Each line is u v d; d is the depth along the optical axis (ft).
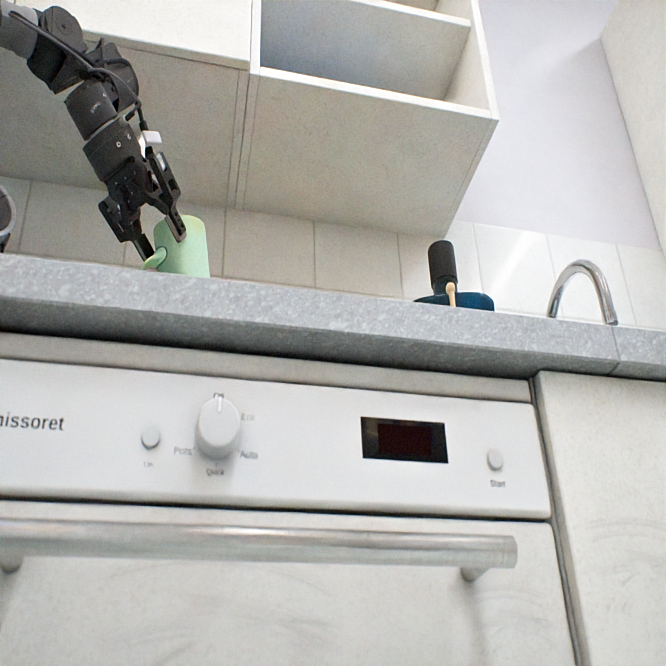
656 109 5.714
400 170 4.460
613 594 2.018
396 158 4.378
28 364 1.903
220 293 2.054
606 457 2.220
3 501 1.751
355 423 2.071
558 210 5.468
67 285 1.943
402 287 4.727
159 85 3.863
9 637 1.621
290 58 4.709
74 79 3.177
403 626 1.858
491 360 2.269
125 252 4.312
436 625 1.881
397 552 1.738
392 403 2.132
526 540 2.057
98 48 3.228
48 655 1.625
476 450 2.133
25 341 1.949
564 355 2.277
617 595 2.020
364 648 1.808
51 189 4.374
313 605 1.824
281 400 2.043
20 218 4.230
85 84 3.084
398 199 4.667
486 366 2.298
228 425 1.891
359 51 4.694
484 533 2.034
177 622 1.725
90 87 3.086
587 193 5.639
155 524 1.627
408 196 4.649
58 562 1.717
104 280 1.978
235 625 1.755
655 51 5.774
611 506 2.146
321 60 4.734
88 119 3.094
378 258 4.781
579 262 4.031
